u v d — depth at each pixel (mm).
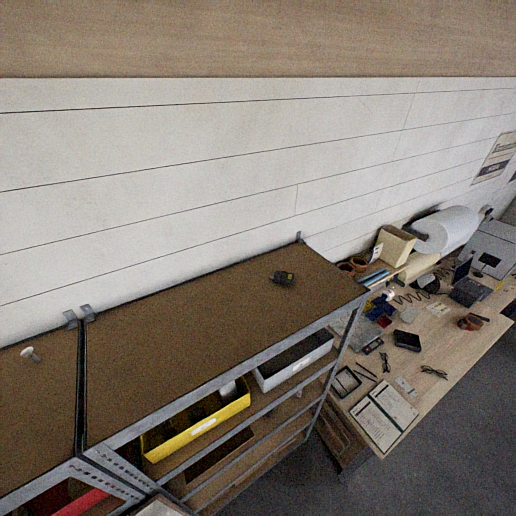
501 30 130
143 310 773
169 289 850
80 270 669
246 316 751
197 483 1031
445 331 1705
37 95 454
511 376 2300
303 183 935
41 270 618
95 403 550
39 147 494
